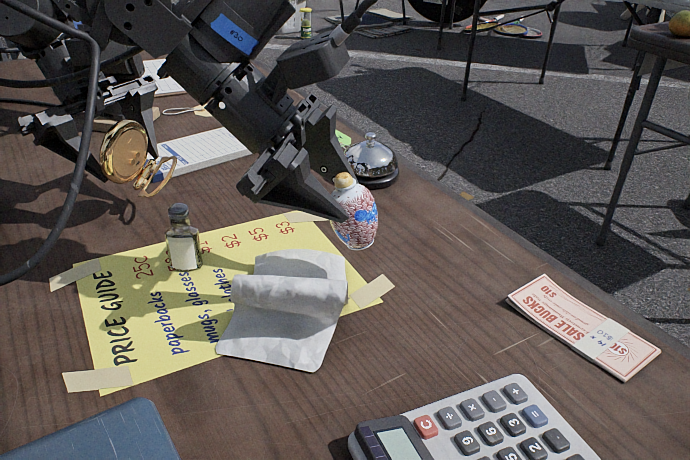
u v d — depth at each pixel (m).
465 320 0.551
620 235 2.053
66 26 0.404
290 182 0.493
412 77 3.497
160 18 0.422
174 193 0.742
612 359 0.507
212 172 0.794
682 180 2.432
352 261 0.627
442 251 0.648
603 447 0.434
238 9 0.443
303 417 0.450
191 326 0.533
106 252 0.628
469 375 0.492
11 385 0.469
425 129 2.820
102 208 0.706
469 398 0.454
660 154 2.648
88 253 0.626
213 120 0.950
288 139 0.485
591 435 0.443
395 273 0.611
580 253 1.950
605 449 0.433
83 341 0.513
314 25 4.524
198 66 0.458
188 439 0.430
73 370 0.484
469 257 0.639
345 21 0.428
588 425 0.451
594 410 0.464
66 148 0.643
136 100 0.671
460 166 2.485
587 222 2.122
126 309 0.550
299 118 0.488
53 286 0.576
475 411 0.438
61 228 0.391
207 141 0.854
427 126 2.853
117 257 0.621
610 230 2.079
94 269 0.601
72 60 0.586
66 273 0.594
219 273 0.602
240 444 0.428
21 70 1.138
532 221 2.117
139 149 0.658
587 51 4.104
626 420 0.456
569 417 0.457
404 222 0.698
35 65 1.167
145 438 0.326
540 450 0.410
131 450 0.320
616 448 0.434
